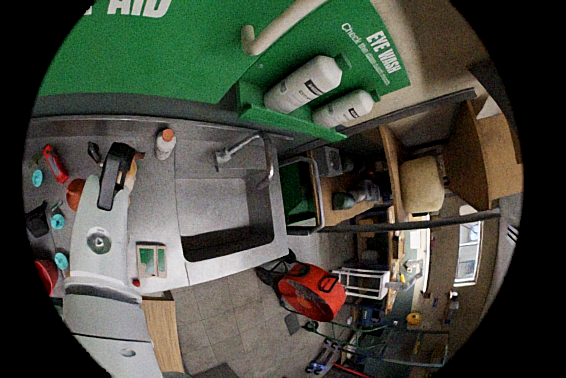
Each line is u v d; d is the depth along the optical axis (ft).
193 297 3.975
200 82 0.531
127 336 0.186
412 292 7.130
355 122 2.186
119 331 0.179
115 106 1.024
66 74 0.213
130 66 0.346
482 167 1.058
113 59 0.287
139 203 1.483
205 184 2.621
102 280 0.230
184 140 1.906
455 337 3.695
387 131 2.209
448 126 2.245
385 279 5.976
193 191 2.480
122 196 0.398
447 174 4.348
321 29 0.698
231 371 3.409
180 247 1.685
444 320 4.487
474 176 1.407
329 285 4.246
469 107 1.056
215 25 0.315
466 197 1.977
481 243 4.363
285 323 5.743
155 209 1.587
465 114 1.259
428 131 2.587
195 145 1.990
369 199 3.979
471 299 3.901
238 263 2.093
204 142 2.072
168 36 0.303
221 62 0.457
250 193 2.982
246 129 2.026
